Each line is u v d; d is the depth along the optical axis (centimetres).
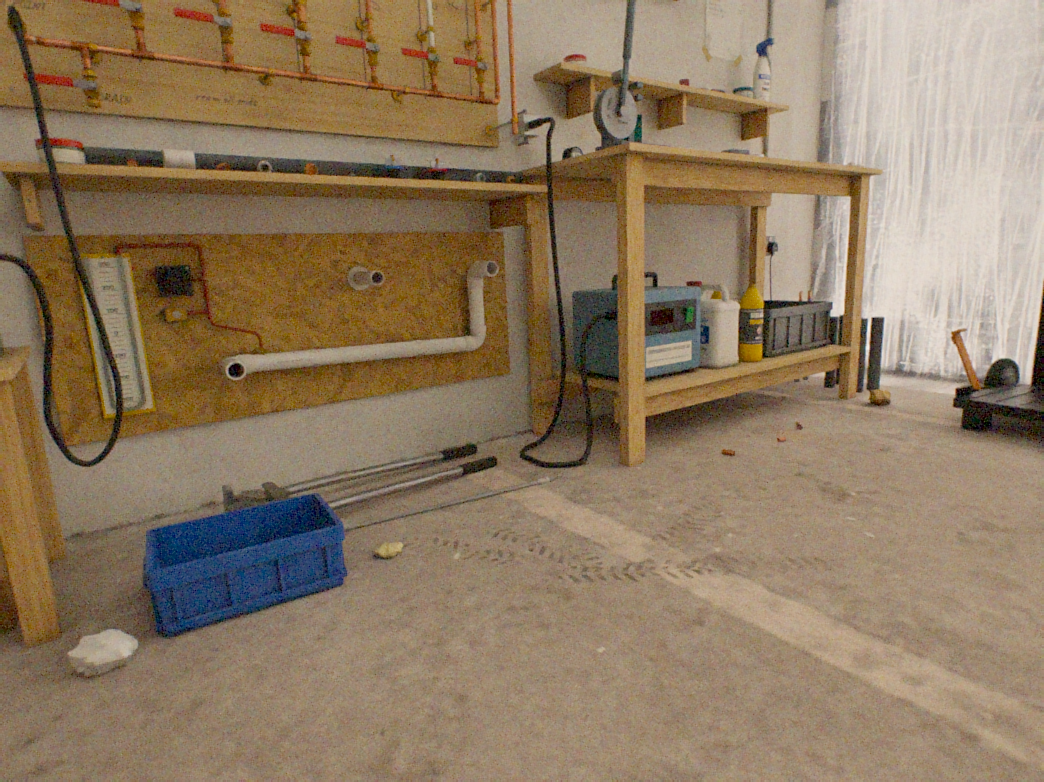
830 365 233.3
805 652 88.8
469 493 156.6
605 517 138.4
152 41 133.0
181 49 136.2
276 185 135.1
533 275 194.0
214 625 102.3
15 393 120.3
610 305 181.6
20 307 127.8
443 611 103.5
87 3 125.8
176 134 139.4
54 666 93.2
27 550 96.2
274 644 96.3
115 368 114.5
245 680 88.0
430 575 115.7
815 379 277.1
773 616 97.9
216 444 153.4
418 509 144.8
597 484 159.0
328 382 165.8
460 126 177.7
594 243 215.5
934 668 84.3
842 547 119.6
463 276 185.2
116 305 135.2
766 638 92.4
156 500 147.4
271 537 123.8
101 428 137.4
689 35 228.1
